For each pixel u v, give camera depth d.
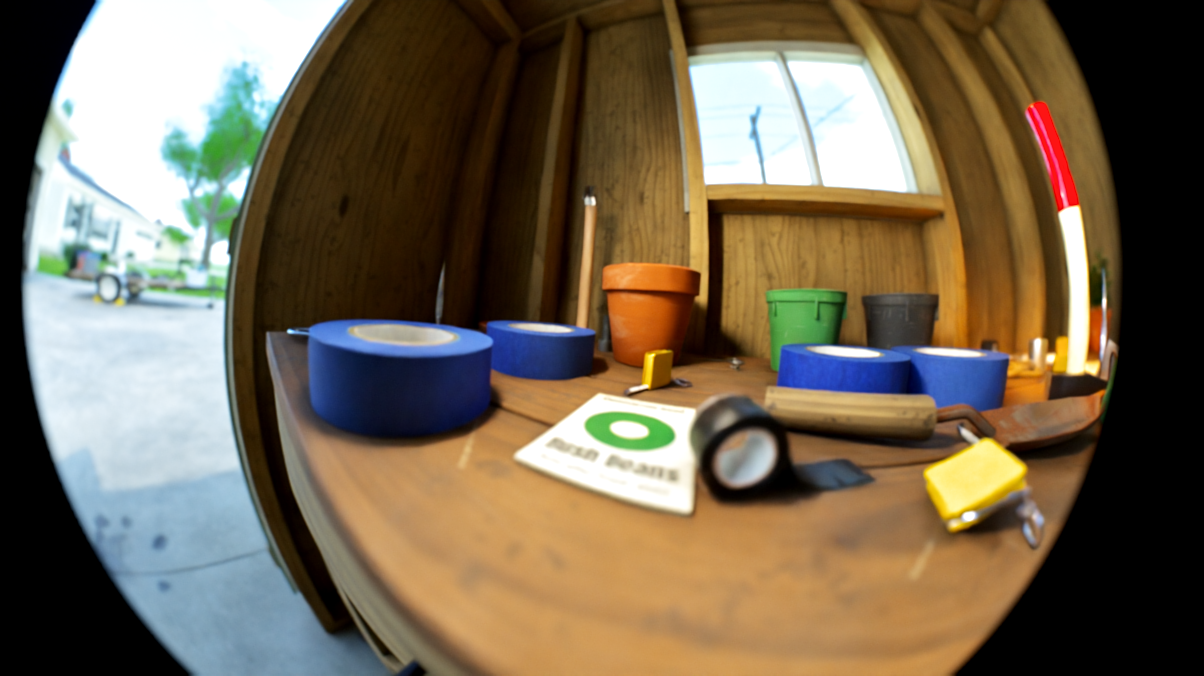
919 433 0.063
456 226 0.747
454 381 0.135
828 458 0.089
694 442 0.097
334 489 0.059
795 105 0.466
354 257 0.495
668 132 0.623
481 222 0.842
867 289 0.374
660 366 0.249
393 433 0.106
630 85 0.690
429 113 0.635
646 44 0.681
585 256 0.503
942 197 0.230
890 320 0.211
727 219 0.540
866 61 0.346
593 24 0.765
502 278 0.804
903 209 0.293
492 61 0.831
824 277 0.427
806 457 0.096
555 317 0.696
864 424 0.090
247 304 0.243
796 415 0.123
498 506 0.077
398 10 0.443
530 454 0.113
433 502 0.071
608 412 0.175
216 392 0.779
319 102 0.355
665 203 0.610
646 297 0.328
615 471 0.102
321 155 0.391
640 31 0.697
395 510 0.061
